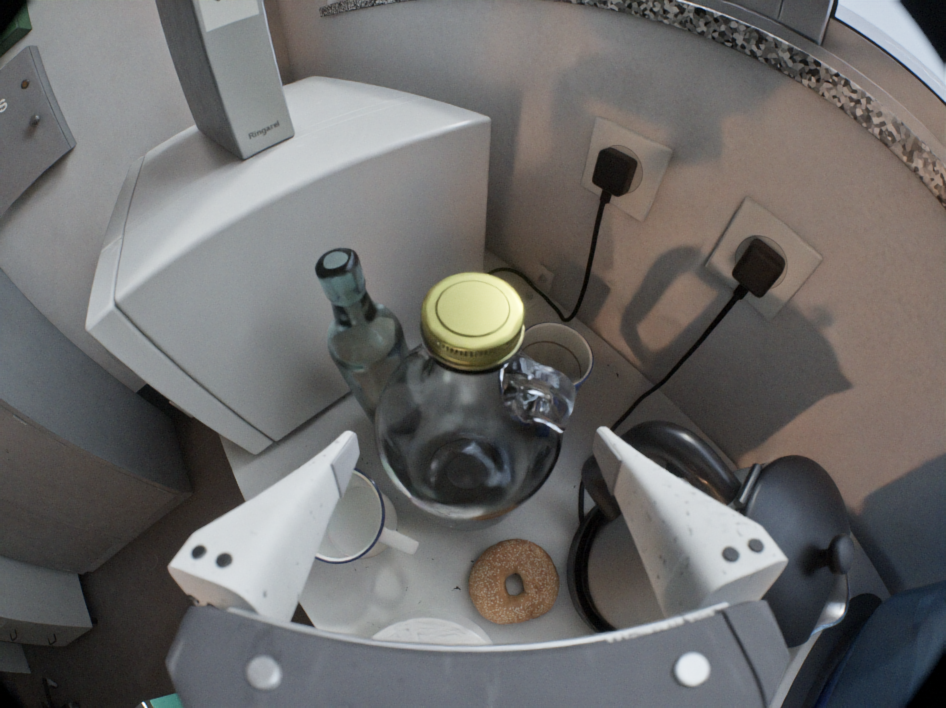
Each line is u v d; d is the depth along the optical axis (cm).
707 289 28.2
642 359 41.2
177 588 85.3
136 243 17.0
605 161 26.3
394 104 27.5
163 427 112.6
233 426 28.9
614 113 25.0
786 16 9.0
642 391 40.5
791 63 9.4
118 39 29.4
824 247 16.0
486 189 30.9
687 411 38.7
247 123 19.9
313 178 19.3
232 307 21.3
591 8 18.5
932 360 9.2
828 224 14.8
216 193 19.3
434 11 29.9
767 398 27.2
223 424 27.7
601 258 37.8
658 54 17.8
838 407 19.6
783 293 20.6
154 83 47.2
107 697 42.0
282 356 28.1
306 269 24.0
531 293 47.8
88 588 72.4
